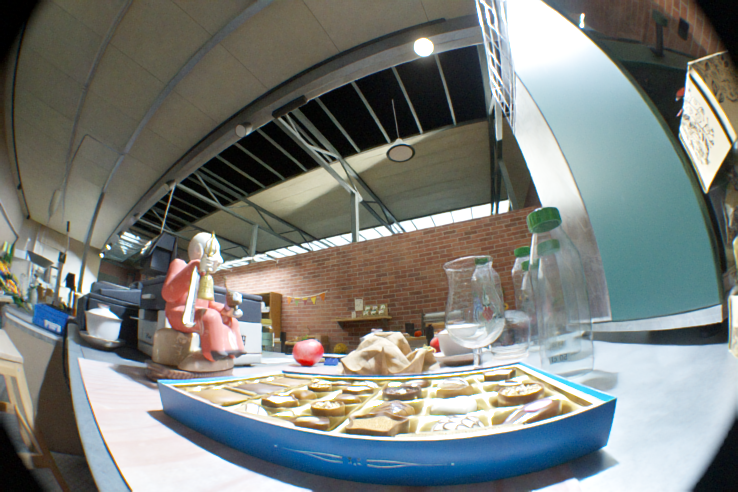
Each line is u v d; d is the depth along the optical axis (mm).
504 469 67
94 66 751
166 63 1102
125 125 1462
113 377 154
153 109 1369
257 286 5529
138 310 424
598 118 216
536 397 114
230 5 882
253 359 490
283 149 4566
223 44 1130
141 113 1422
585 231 348
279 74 1460
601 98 190
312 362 537
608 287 276
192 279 255
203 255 320
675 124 159
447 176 5667
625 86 133
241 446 102
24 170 1020
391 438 91
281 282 5248
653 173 136
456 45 1127
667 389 57
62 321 605
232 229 7867
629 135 161
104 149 1606
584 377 168
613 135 195
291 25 1116
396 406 145
